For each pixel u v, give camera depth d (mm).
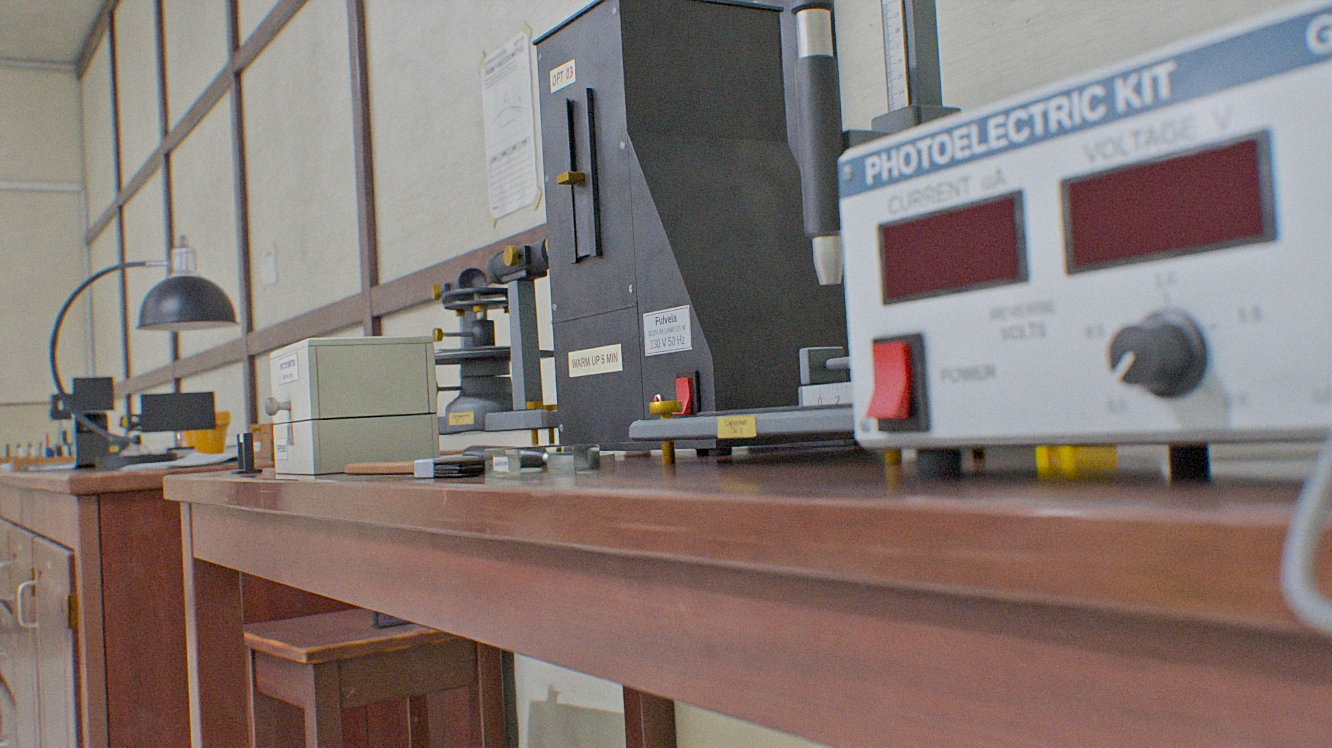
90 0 6181
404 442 1197
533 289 1486
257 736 1953
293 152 3566
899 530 424
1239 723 338
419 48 2713
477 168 2470
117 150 6115
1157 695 360
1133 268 415
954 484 476
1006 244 461
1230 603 319
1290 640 325
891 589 455
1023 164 454
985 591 393
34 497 2678
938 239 491
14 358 6955
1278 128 370
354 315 3076
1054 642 391
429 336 1214
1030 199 451
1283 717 327
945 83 1380
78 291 2707
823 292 1093
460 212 2550
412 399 1203
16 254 6991
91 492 2041
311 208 3434
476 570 779
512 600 735
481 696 1902
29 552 2658
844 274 1116
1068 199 437
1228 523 319
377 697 1816
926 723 441
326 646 1756
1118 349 400
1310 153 362
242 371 4164
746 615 533
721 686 551
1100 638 376
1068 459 614
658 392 1071
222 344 4298
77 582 2064
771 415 750
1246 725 336
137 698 2062
